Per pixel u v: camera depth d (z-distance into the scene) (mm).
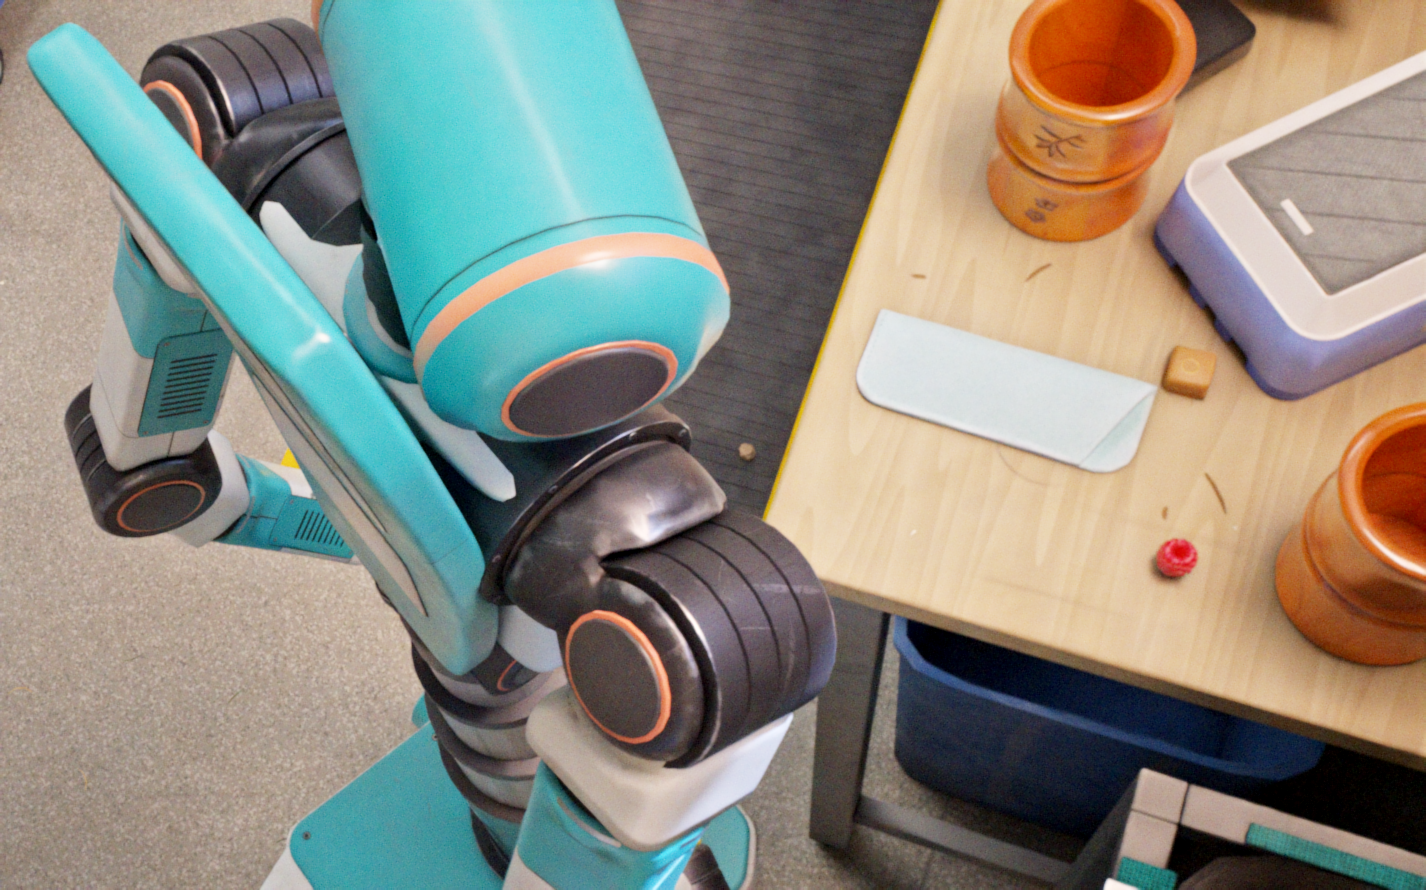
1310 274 1043
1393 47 1173
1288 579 1049
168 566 2265
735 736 831
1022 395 1140
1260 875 1016
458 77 758
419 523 775
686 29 2355
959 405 1151
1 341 2455
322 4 834
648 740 834
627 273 713
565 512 850
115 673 2229
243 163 974
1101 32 1118
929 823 1777
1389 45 1174
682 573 824
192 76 993
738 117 2287
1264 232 1062
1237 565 1079
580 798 899
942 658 1942
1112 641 1082
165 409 1214
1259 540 1081
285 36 1022
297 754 2130
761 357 2159
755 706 824
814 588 841
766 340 2166
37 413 2398
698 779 851
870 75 2262
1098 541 1105
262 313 683
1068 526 1113
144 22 2596
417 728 2030
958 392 1153
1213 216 1088
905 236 1211
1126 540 1101
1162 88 1050
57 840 2168
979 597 1111
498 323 722
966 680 1928
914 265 1202
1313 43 1188
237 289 690
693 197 2261
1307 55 1186
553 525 852
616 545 838
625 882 923
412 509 759
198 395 1213
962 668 1933
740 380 2155
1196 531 1093
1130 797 1044
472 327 726
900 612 1140
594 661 844
